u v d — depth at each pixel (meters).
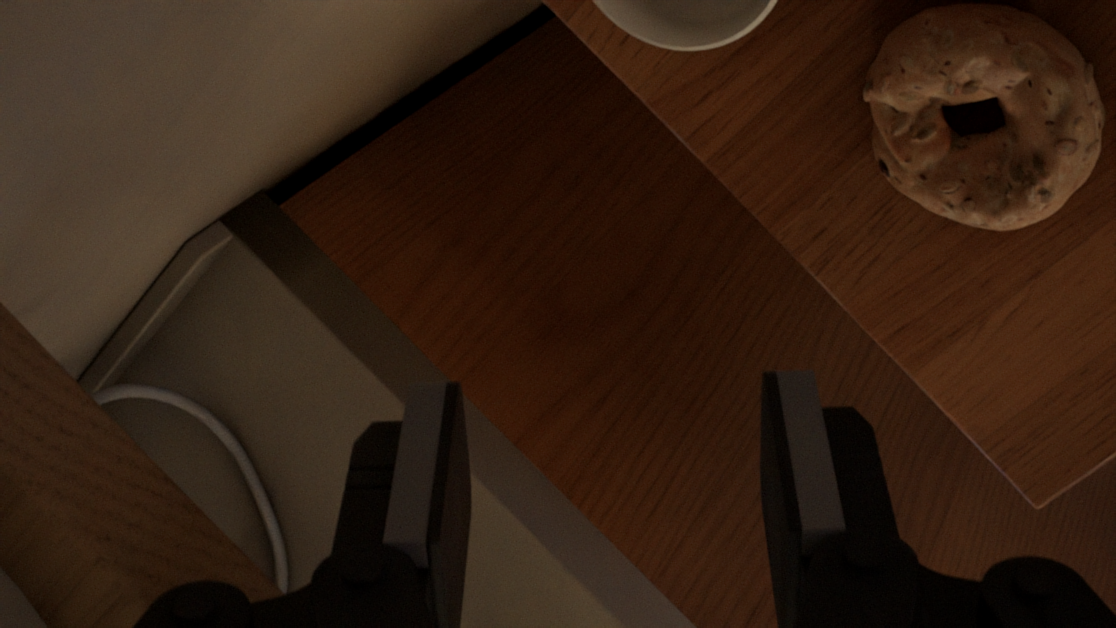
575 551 0.844
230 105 0.643
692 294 1.054
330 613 0.183
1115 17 0.615
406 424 0.216
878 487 0.206
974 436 0.713
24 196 0.511
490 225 0.963
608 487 0.891
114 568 0.236
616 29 0.699
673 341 1.010
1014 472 0.713
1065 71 0.607
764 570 0.933
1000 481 1.163
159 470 0.252
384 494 0.210
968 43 0.611
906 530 1.049
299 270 0.839
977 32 0.610
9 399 0.241
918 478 1.095
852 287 0.707
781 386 0.219
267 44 0.609
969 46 0.611
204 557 0.247
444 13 0.865
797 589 0.198
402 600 0.184
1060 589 0.180
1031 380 0.692
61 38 0.421
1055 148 0.614
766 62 0.679
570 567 0.835
